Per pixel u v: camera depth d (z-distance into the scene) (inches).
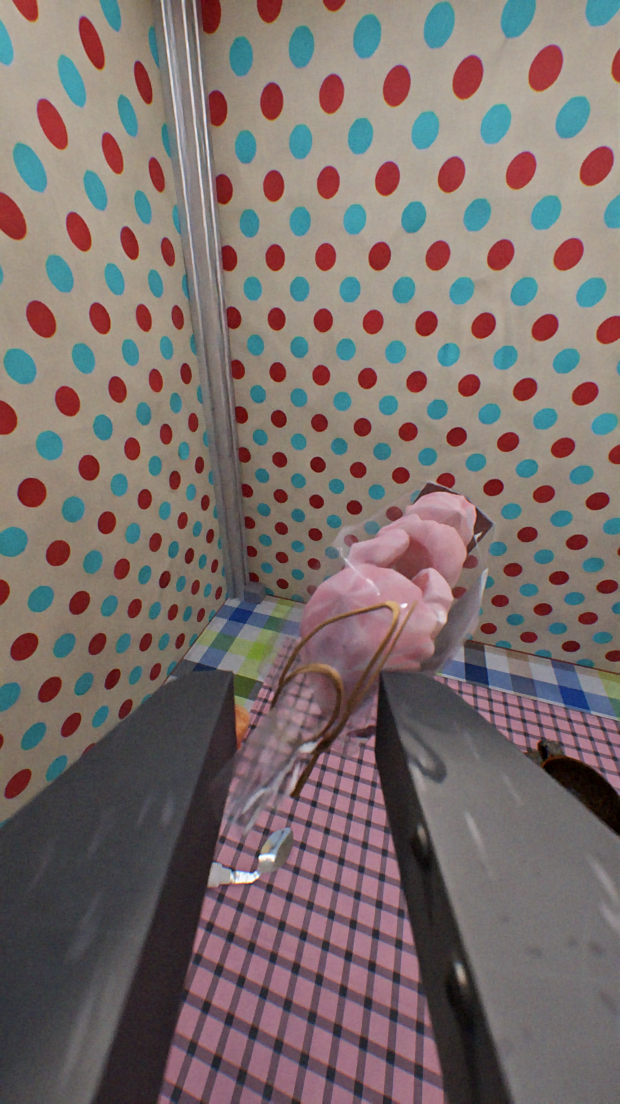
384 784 3.25
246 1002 13.86
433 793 2.28
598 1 12.89
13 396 12.94
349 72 15.57
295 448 25.39
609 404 18.85
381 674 3.44
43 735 16.75
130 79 14.95
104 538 18.13
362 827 18.71
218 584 31.00
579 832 2.06
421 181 16.66
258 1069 12.62
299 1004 13.84
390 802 3.01
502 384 19.81
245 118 17.32
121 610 20.22
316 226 18.66
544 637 27.29
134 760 2.51
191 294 20.72
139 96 15.49
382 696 3.36
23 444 13.57
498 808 2.19
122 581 19.89
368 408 22.55
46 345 13.71
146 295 17.87
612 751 22.23
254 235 19.65
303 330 21.37
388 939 15.35
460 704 3.07
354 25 14.85
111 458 17.65
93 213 14.52
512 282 17.53
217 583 30.79
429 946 2.04
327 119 16.52
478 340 19.11
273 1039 13.15
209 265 19.71
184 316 20.80
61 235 13.49
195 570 27.00
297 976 14.44
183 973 2.11
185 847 2.14
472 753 2.58
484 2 13.62
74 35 12.64
